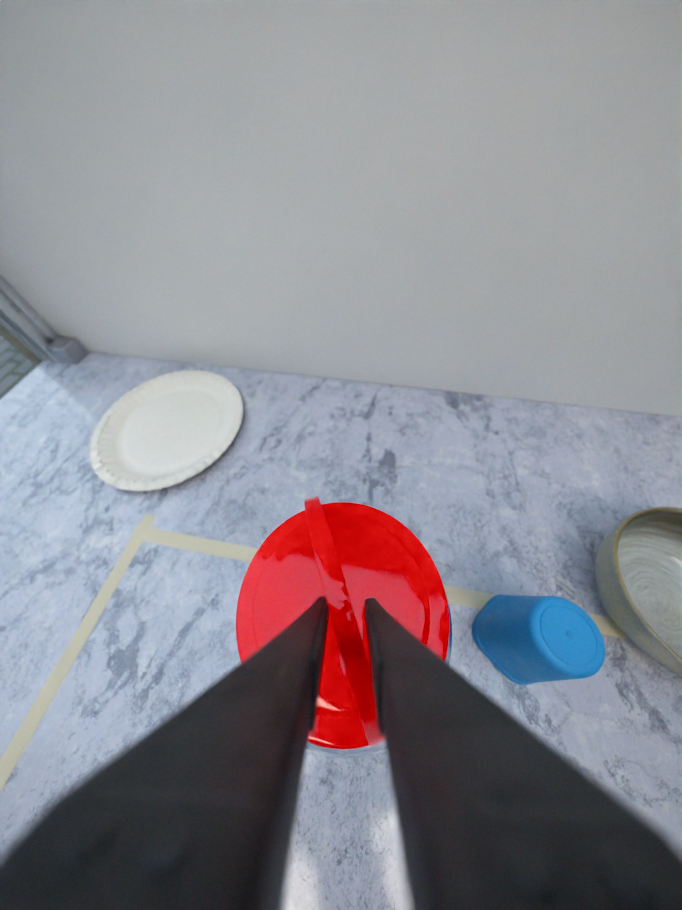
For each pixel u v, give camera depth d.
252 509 0.388
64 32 0.248
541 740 0.051
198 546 0.364
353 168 0.280
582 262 0.303
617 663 0.280
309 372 0.514
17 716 0.283
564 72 0.213
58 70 0.268
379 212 0.304
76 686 0.294
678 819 0.227
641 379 0.395
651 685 0.270
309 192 0.303
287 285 0.391
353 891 0.217
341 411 0.472
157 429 0.471
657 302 0.318
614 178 0.250
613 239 0.283
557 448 0.413
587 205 0.268
